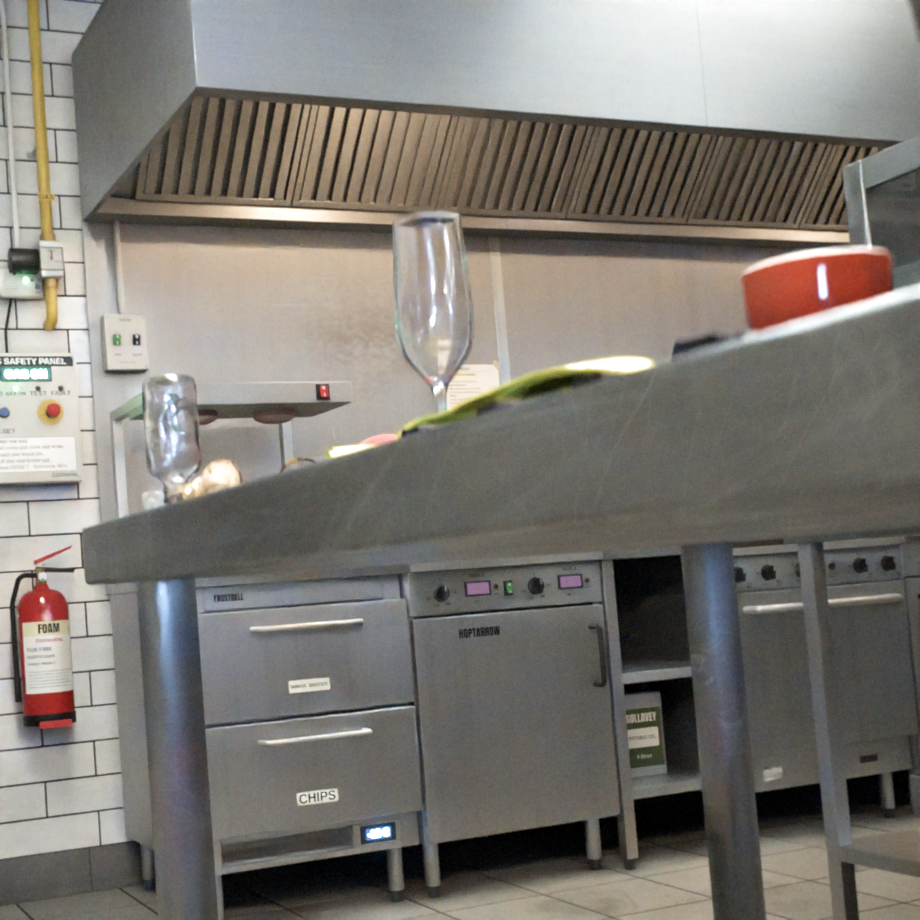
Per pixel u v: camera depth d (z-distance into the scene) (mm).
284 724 3342
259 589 3395
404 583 3528
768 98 3675
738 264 4987
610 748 3693
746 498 358
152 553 864
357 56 3213
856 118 3788
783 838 3965
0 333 3957
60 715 3760
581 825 4388
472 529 490
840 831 2678
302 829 3386
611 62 3488
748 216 4856
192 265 4188
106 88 3749
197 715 991
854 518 609
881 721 4052
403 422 4416
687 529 593
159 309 4136
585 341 4708
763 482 351
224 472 933
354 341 4374
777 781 3946
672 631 4085
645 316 4812
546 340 4648
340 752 3391
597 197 4584
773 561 3956
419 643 3503
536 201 4528
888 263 558
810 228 4989
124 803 3931
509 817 3559
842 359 324
